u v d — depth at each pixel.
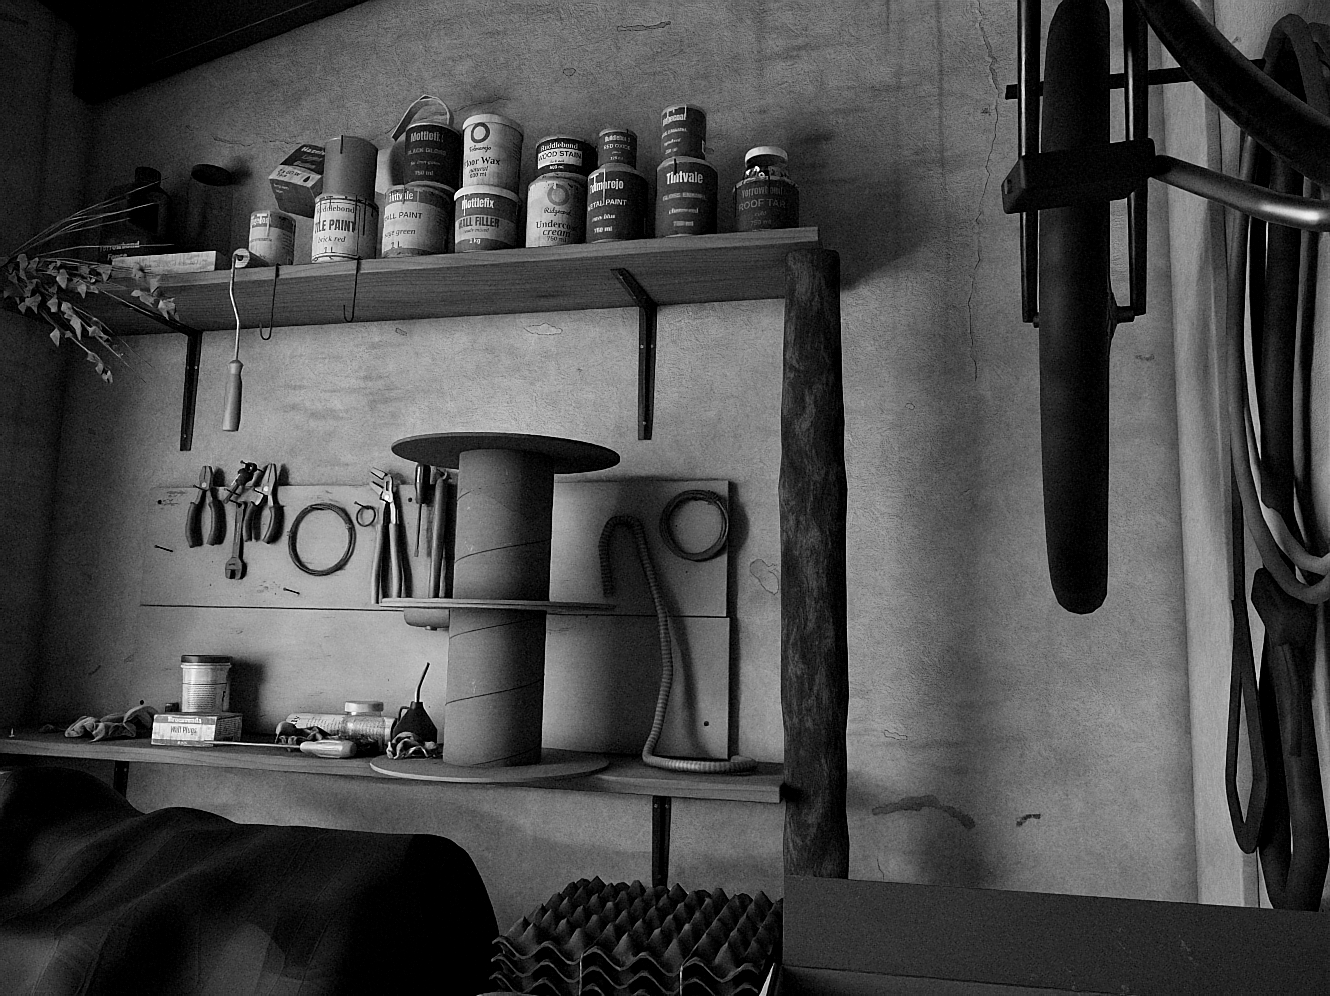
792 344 1.523
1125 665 1.560
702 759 1.680
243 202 2.076
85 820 1.343
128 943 1.079
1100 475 0.862
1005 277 1.681
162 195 2.016
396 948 1.129
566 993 1.083
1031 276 1.101
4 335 1.981
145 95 2.176
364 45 2.055
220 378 2.033
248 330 2.032
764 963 1.067
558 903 1.251
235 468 1.997
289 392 1.990
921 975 0.963
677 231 1.568
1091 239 0.804
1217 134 1.424
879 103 1.774
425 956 1.154
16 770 1.387
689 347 1.800
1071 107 0.829
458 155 1.750
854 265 1.747
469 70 1.986
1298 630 0.978
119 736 1.812
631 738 1.713
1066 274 0.809
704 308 1.803
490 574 1.531
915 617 1.645
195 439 2.029
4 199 1.984
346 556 1.884
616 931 1.122
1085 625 1.581
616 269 1.637
